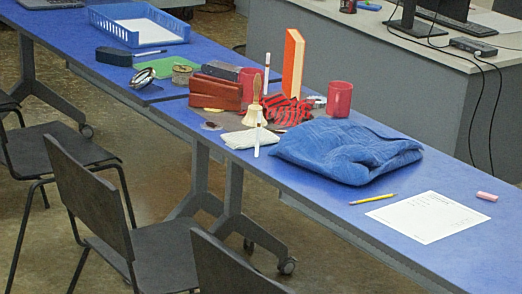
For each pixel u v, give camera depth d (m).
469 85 4.072
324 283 3.899
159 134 5.065
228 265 2.361
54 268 3.810
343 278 3.948
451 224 2.707
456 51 4.159
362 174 2.836
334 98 3.311
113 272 3.824
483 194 2.873
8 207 4.210
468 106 4.129
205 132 3.122
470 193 2.899
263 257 4.039
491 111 4.242
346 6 4.501
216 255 2.388
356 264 4.059
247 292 2.348
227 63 3.610
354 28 4.480
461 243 2.614
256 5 4.971
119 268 2.941
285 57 3.472
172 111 3.250
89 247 3.123
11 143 3.665
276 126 3.217
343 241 4.227
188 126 3.151
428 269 2.475
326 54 4.665
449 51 4.151
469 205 2.826
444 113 4.194
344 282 3.921
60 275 3.769
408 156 3.032
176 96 3.386
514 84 4.260
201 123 3.184
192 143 4.006
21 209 4.206
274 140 3.086
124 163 4.714
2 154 3.563
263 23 4.964
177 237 3.155
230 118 3.240
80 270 3.152
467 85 4.064
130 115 5.249
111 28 3.843
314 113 3.352
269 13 4.909
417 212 2.755
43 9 4.073
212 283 2.479
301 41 3.340
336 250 4.150
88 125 4.900
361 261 4.086
